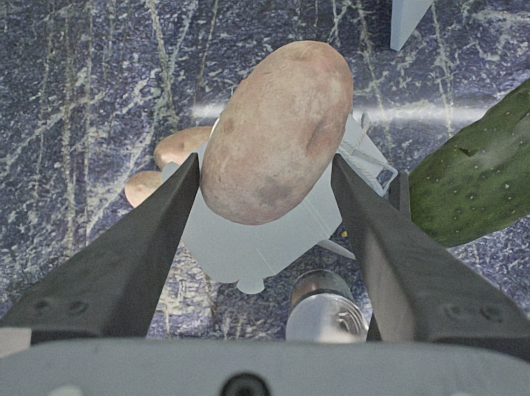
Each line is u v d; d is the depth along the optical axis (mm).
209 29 449
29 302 81
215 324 447
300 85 149
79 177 468
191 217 289
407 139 421
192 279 450
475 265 412
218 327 447
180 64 453
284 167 154
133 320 92
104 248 101
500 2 409
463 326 75
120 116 462
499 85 409
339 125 159
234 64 445
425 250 100
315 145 157
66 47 471
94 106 466
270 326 439
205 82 449
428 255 98
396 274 93
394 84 423
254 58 442
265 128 150
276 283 438
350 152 325
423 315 79
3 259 481
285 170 155
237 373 57
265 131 150
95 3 466
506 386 57
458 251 414
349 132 334
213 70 448
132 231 109
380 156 334
